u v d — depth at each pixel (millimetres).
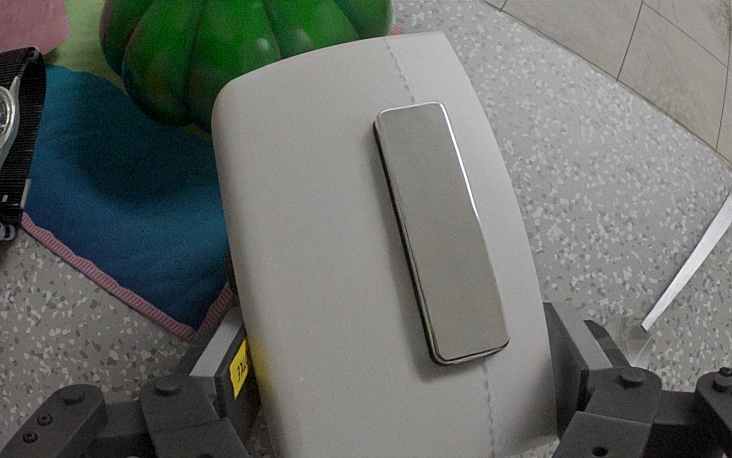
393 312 123
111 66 214
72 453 85
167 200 231
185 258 226
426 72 138
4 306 210
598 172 262
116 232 225
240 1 186
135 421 101
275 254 127
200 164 237
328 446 118
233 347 122
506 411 120
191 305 222
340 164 131
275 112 135
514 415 120
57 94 237
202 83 196
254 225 129
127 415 103
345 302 124
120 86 242
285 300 125
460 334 118
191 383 106
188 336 218
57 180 227
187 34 188
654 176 267
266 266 127
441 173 125
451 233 122
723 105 1428
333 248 126
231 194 133
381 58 139
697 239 261
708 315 251
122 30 196
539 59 275
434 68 139
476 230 123
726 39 1515
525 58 274
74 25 248
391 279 125
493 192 130
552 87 271
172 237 228
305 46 198
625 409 91
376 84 136
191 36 189
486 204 129
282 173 131
